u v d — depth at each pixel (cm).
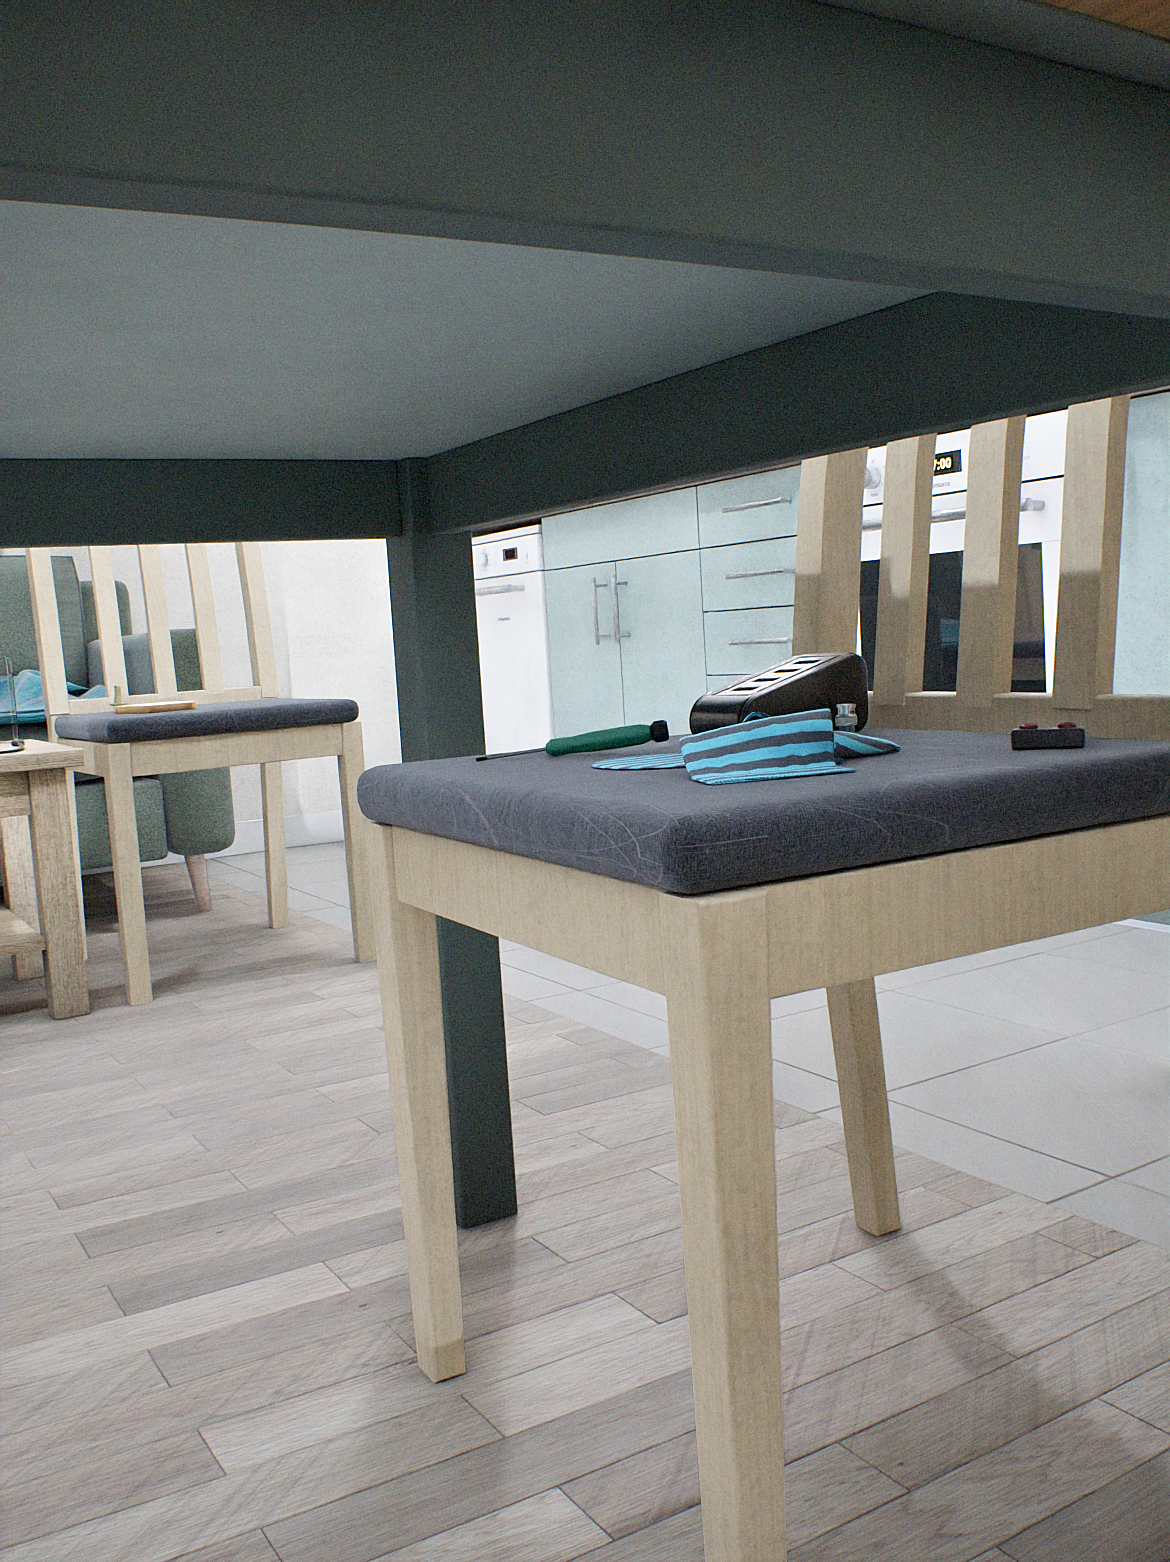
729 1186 65.9
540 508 108.4
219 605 385.5
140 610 374.4
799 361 81.2
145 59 28.0
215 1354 109.7
